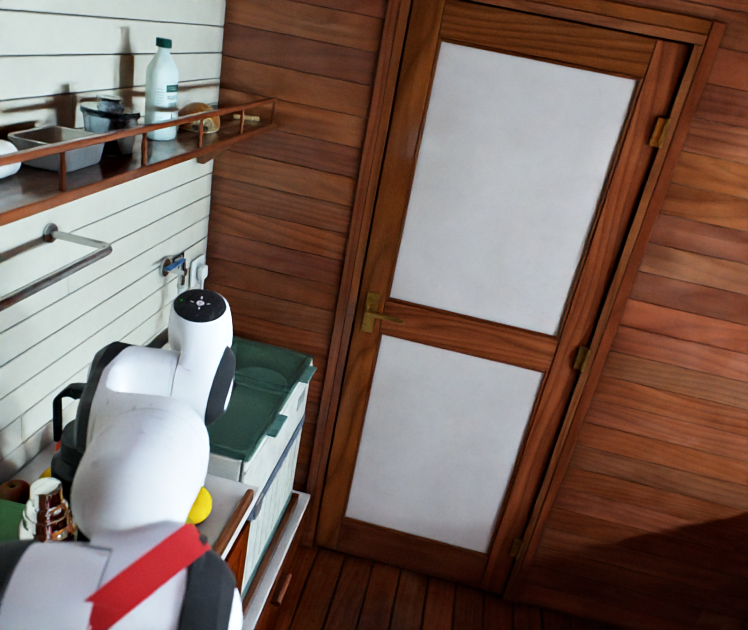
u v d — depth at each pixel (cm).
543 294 204.7
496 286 206.2
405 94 188.4
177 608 51.0
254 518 176.4
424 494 240.0
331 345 221.0
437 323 213.1
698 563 230.2
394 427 231.5
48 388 144.5
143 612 50.1
